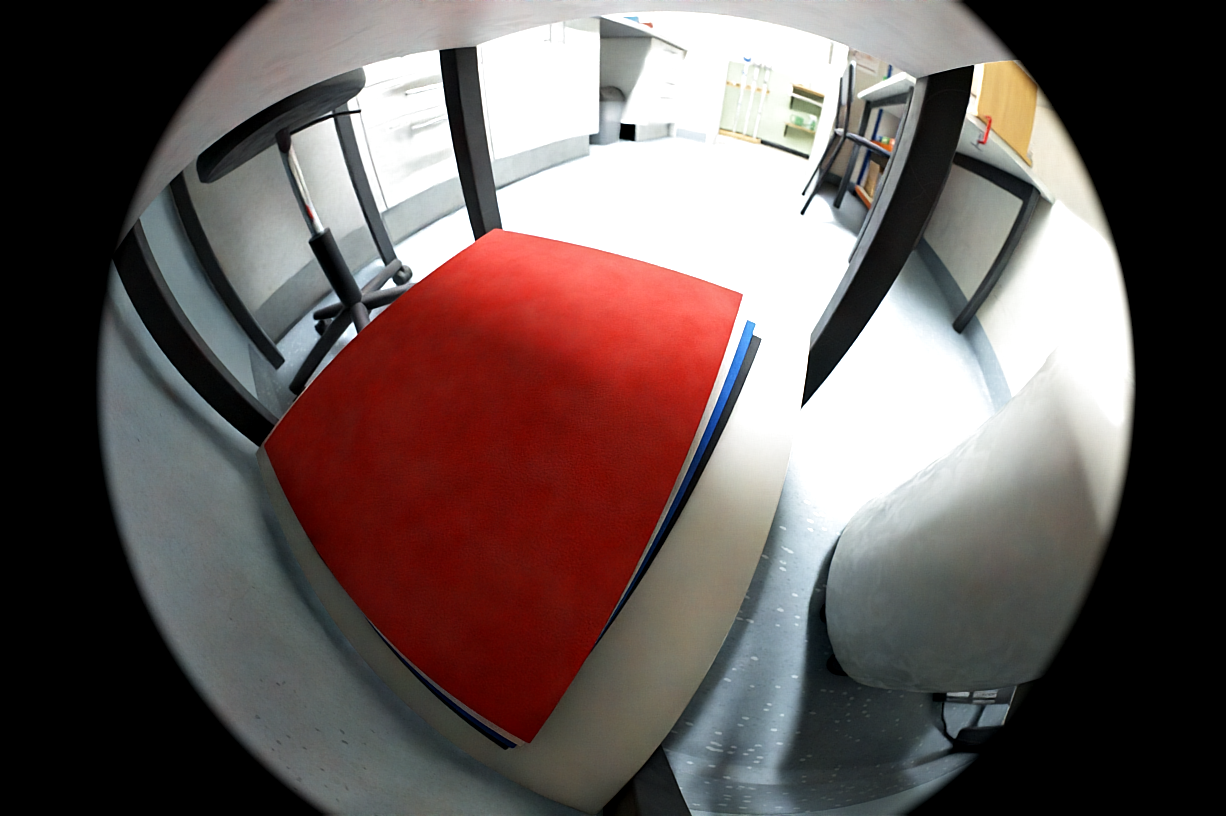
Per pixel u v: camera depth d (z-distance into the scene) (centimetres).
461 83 24.3
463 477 18.5
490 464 19.2
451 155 80.1
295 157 21.8
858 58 85.2
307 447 18.4
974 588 8.1
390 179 66.2
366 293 49.1
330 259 37.8
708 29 125.4
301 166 38.1
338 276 40.9
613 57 137.1
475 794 5.7
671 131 214.2
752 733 19.0
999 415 12.9
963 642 6.6
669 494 18.4
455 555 15.4
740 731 19.5
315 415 20.4
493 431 20.7
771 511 20.5
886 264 19.4
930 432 44.7
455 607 13.5
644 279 31.9
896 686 12.1
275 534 16.2
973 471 13.3
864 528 26.6
